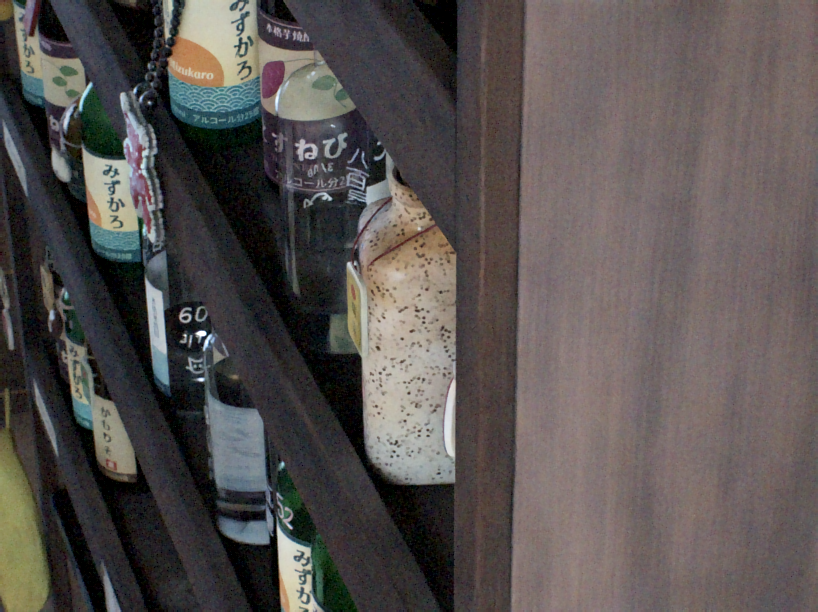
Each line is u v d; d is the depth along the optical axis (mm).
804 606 1263
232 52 1720
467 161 1045
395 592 1325
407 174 1141
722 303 1124
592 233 1072
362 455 1463
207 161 1753
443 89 1066
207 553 1895
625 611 1215
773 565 1236
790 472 1203
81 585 2739
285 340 1521
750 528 1215
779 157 1087
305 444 1466
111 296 2240
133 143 1747
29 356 2733
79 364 2575
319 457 1437
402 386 1391
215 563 1885
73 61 2356
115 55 1836
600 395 1128
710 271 1110
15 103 2494
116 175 2197
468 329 1093
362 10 1158
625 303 1102
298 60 1631
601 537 1180
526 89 1016
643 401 1140
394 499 1427
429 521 1410
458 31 1021
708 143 1068
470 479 1138
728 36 1039
